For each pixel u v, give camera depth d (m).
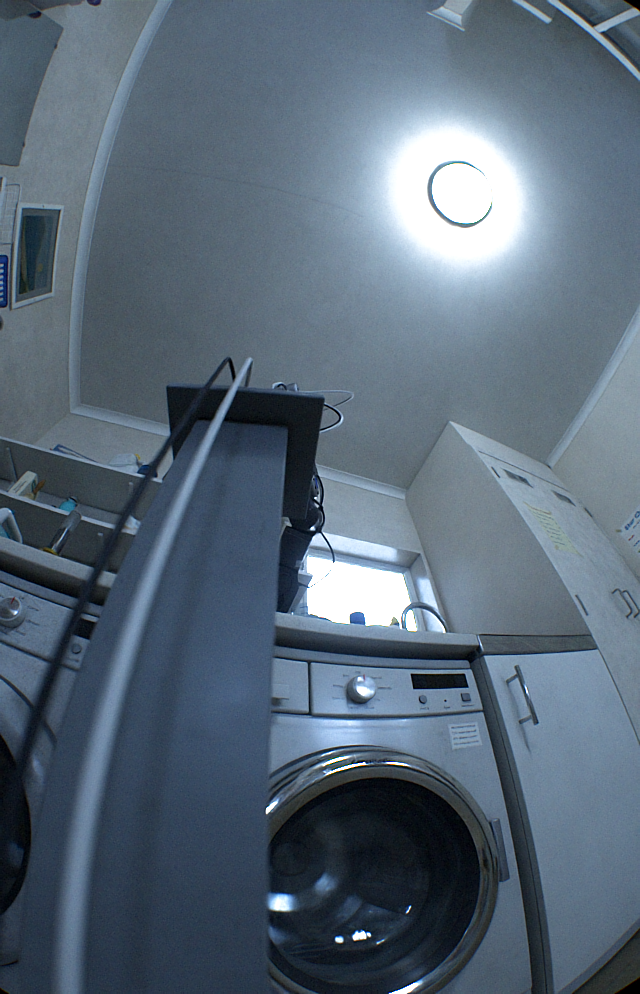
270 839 0.275
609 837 0.286
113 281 1.389
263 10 0.502
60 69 0.371
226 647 0.157
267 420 0.354
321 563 1.799
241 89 0.824
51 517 0.984
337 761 0.381
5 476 1.215
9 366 1.088
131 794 0.092
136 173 1.047
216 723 0.125
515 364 1.733
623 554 1.442
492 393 1.858
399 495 2.305
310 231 1.322
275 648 0.542
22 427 1.330
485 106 0.822
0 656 0.337
